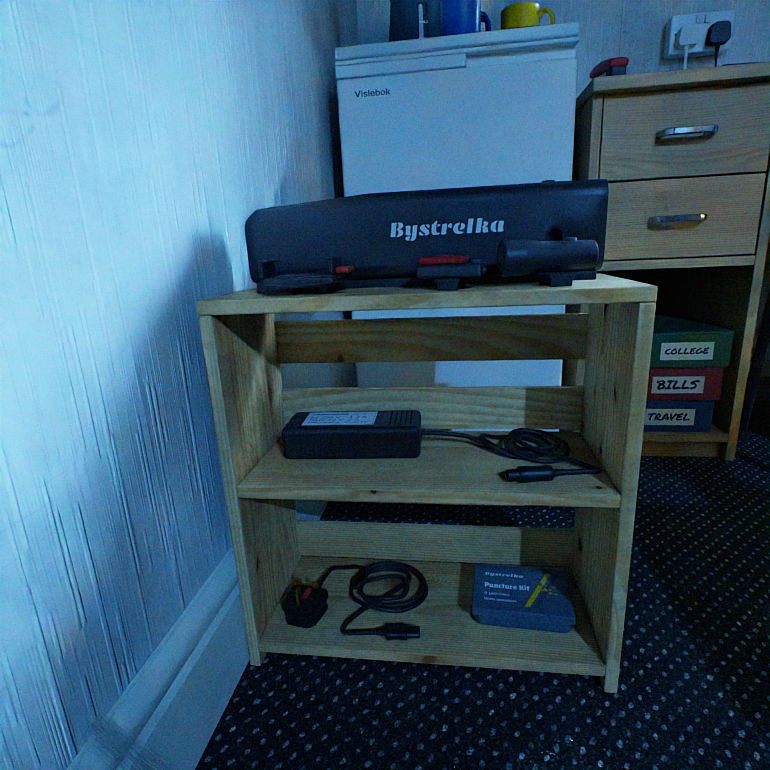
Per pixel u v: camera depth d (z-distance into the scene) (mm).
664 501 912
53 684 334
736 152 898
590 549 587
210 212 551
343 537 715
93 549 372
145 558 433
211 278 552
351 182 1007
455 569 694
